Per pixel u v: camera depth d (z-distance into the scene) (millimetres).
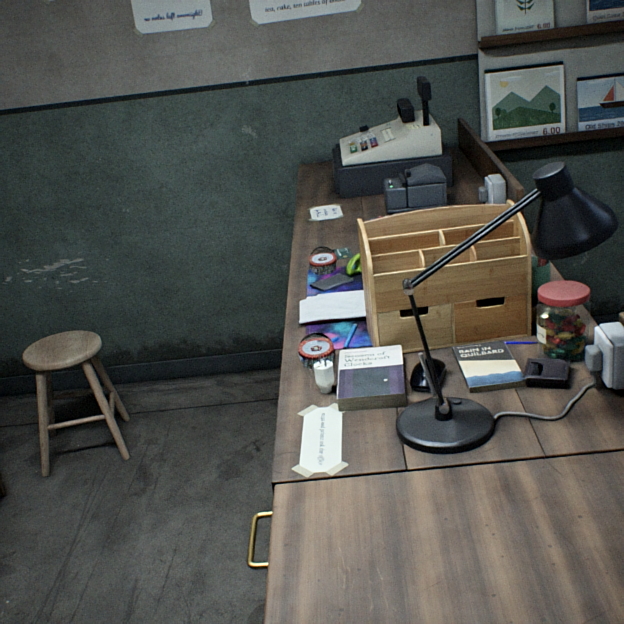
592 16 3131
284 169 3414
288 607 1104
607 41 3202
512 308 1715
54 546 2767
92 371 3111
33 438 3442
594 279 3618
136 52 3223
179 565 2608
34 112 3316
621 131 3269
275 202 3471
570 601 1057
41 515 2937
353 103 3306
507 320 1725
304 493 1332
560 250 1268
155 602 2467
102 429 3445
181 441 3287
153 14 3166
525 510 1231
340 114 3324
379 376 1597
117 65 3243
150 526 2807
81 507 2954
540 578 1100
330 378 1605
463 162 3123
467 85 3279
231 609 2405
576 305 1560
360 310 1942
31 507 2989
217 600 2445
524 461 1343
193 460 3151
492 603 1069
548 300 1573
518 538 1176
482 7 3150
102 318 3686
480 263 1668
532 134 3302
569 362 1577
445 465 1358
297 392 1638
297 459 1421
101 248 3552
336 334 1857
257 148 3378
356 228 2542
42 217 3494
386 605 1087
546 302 1579
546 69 3231
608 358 1457
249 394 3578
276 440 1485
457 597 1085
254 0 3147
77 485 3085
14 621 2462
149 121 3332
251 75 3260
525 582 1096
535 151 3388
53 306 3661
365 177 2829
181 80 3267
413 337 1722
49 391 3317
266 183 3438
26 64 3240
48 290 3630
